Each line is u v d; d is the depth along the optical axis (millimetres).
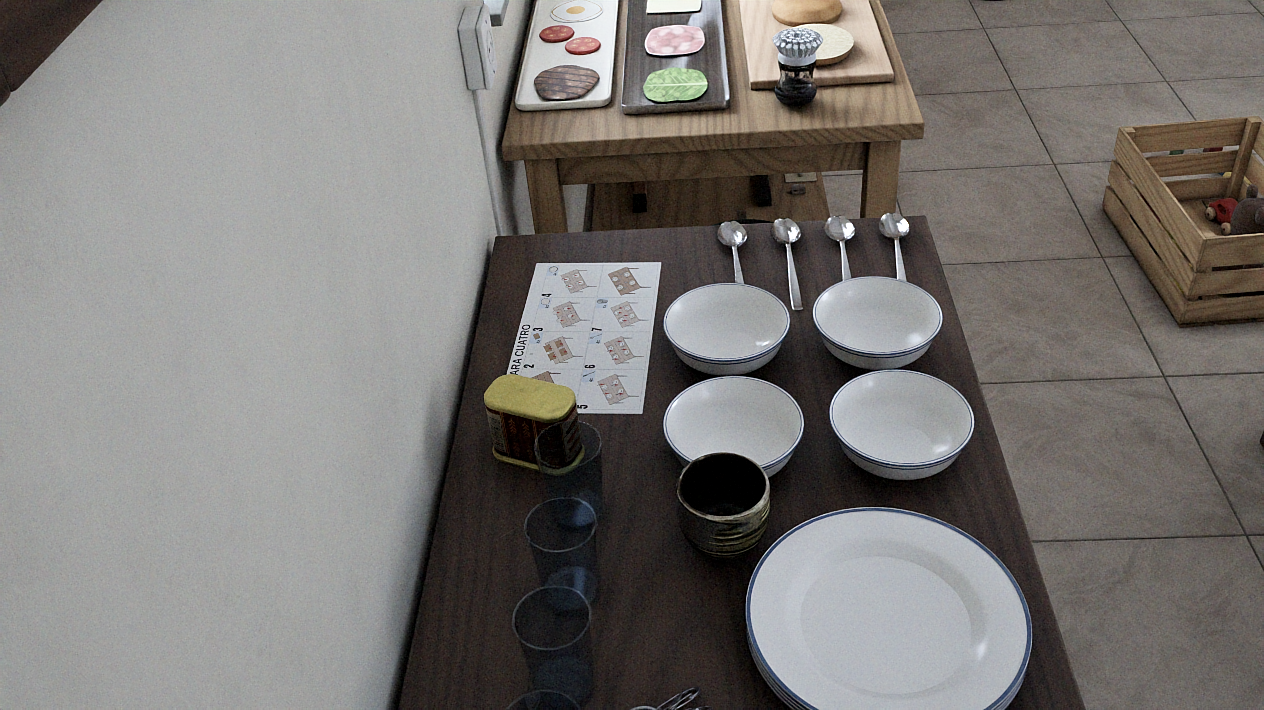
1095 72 3567
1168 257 2611
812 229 1576
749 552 1140
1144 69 3558
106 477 571
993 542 1128
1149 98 3415
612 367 1377
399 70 1173
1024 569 1099
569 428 1216
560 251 1580
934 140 3316
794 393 1318
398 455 1110
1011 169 3163
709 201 2325
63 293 539
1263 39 3656
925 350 1311
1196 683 1890
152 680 608
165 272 643
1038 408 2421
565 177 1780
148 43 633
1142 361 2512
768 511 1103
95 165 572
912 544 1092
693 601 1098
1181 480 2236
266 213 796
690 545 1153
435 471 1255
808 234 1568
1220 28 3739
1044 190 3069
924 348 1301
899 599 1056
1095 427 2366
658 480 1227
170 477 638
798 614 1049
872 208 1786
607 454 1263
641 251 1565
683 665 1043
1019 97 3481
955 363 1338
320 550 877
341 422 941
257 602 752
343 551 932
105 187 581
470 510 1213
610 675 1041
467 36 1473
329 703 883
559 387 1229
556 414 1196
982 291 2748
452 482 1247
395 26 1165
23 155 511
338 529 922
